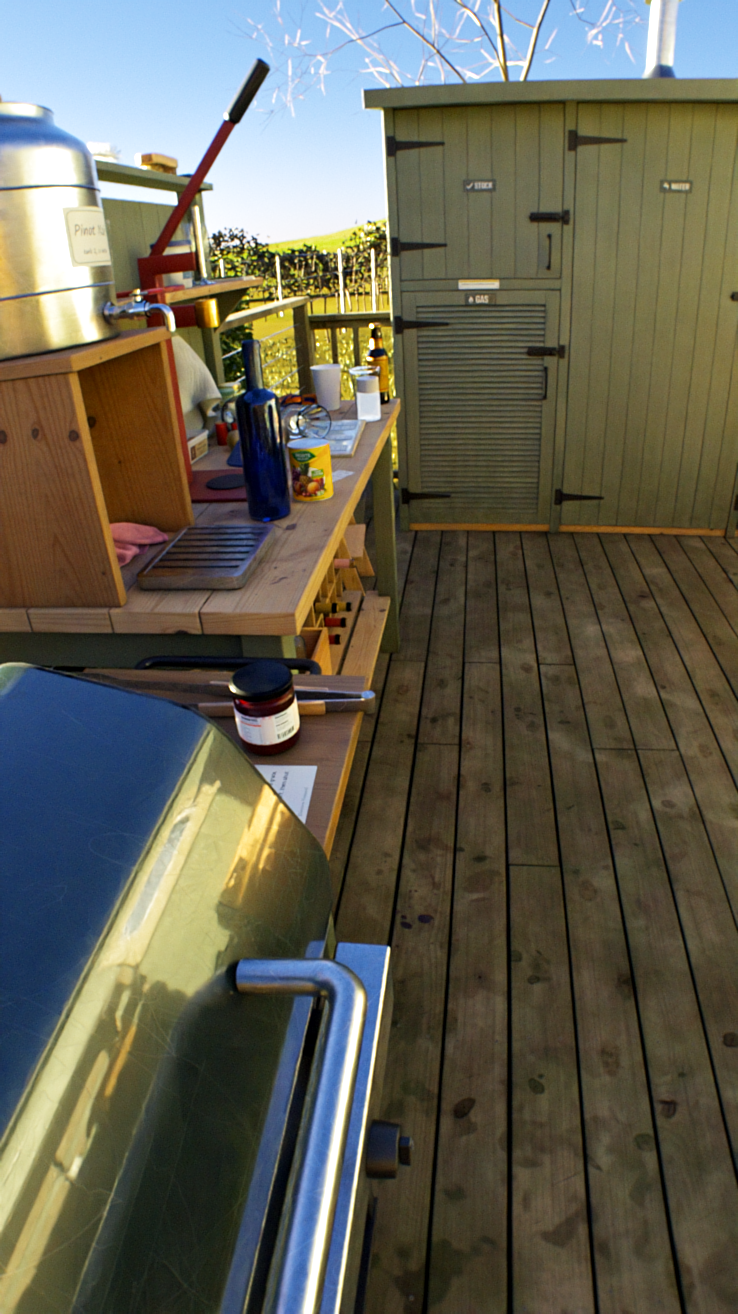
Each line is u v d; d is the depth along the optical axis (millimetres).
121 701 456
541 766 1921
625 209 2566
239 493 1324
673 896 1516
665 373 2893
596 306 2788
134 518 1181
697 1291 869
